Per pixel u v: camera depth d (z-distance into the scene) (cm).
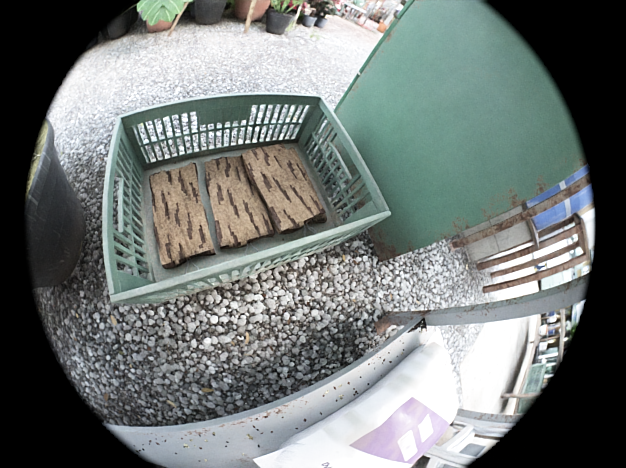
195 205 40.9
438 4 17.2
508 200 22.8
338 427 20.4
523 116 15.8
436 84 28.7
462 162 29.9
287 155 52.5
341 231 32.1
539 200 41.7
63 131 27.9
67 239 20.3
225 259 41.6
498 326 79.2
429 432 19.9
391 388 25.6
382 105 43.2
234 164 48.2
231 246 41.4
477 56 18.1
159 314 32.1
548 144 13.1
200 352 33.1
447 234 36.4
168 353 30.0
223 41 76.5
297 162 55.8
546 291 15.1
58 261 17.4
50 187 12.8
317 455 15.9
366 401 24.7
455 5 14.3
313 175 58.2
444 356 29.1
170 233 36.6
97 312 24.9
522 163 18.8
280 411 23.0
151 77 51.0
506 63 13.8
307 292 46.9
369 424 19.9
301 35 113.8
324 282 49.3
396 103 39.4
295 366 39.3
